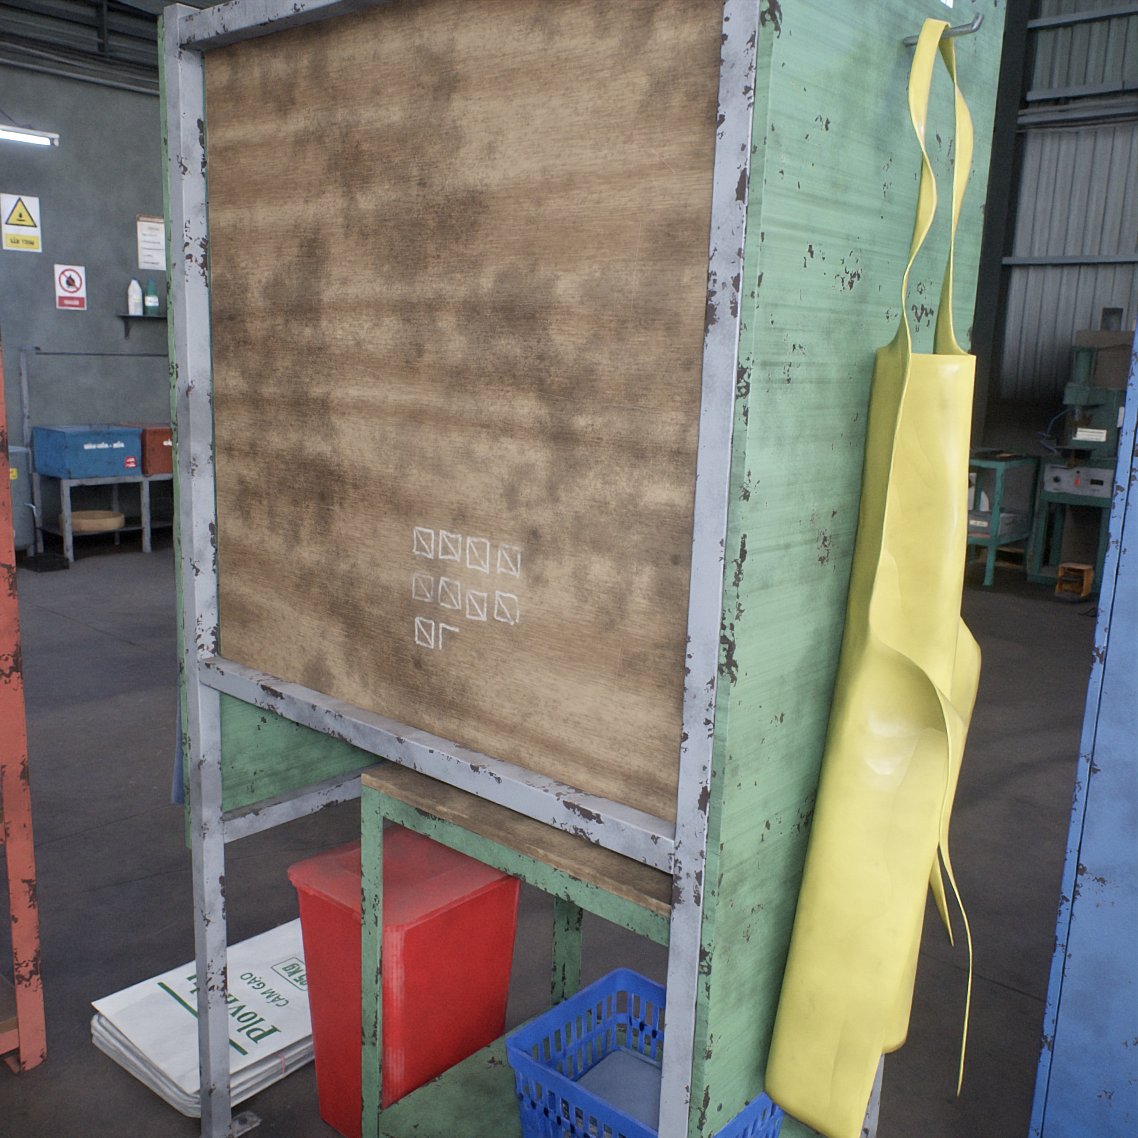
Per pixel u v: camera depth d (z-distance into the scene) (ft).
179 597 6.024
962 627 4.633
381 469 4.980
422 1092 6.151
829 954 3.990
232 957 8.295
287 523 5.509
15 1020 7.127
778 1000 4.366
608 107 3.914
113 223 24.682
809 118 3.539
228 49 5.340
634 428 4.016
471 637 4.728
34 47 22.633
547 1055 6.510
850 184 3.801
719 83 3.461
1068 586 23.111
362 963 5.720
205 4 25.691
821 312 3.787
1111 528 5.110
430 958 6.274
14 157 22.922
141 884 9.704
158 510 26.565
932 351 4.513
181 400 5.760
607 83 3.904
